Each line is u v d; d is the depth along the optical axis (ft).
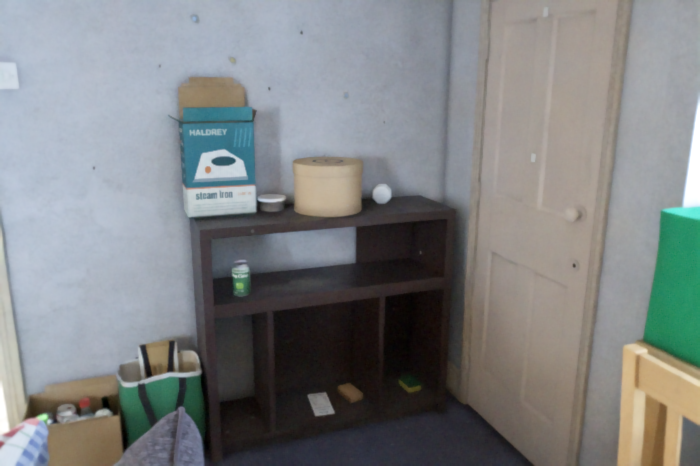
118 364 7.599
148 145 7.112
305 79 7.606
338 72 7.741
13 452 3.121
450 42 8.212
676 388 3.754
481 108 7.600
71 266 7.119
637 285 5.520
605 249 5.855
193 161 6.865
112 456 6.830
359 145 8.085
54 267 7.053
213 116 6.822
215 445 7.251
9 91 6.469
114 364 7.581
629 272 5.596
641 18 5.236
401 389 8.572
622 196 5.600
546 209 6.658
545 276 6.749
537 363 7.062
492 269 7.782
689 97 4.860
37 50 6.474
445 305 7.996
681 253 4.650
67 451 6.632
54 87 6.615
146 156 7.133
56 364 7.323
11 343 7.029
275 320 8.183
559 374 6.652
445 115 8.449
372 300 7.864
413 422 8.174
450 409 8.502
